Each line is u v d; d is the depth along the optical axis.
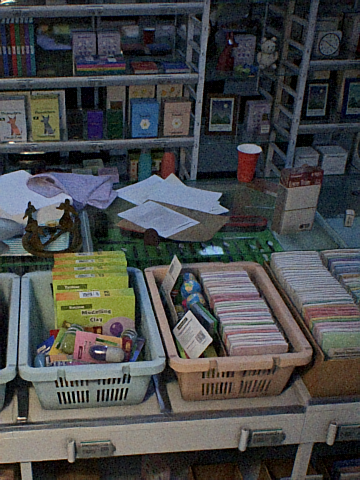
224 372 1.417
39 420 1.430
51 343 1.457
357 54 2.824
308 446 1.519
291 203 1.769
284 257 1.707
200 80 2.737
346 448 2.133
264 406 1.463
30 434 1.408
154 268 1.707
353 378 1.427
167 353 1.397
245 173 2.088
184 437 1.452
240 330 1.462
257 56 2.835
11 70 2.680
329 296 1.540
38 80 2.681
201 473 1.968
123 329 1.526
